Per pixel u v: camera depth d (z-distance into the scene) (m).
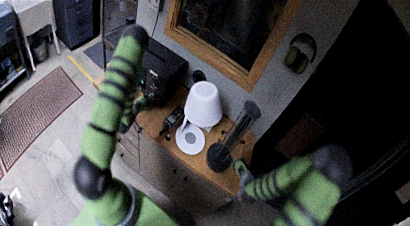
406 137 0.648
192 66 1.110
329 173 0.254
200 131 0.998
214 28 2.455
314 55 0.708
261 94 1.011
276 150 2.530
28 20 1.032
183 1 0.954
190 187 1.053
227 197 0.924
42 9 1.177
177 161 0.925
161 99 0.950
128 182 1.394
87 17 1.942
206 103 0.672
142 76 0.912
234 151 1.033
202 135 0.986
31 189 0.807
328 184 0.249
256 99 1.045
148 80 0.910
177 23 1.048
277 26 0.767
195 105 0.683
